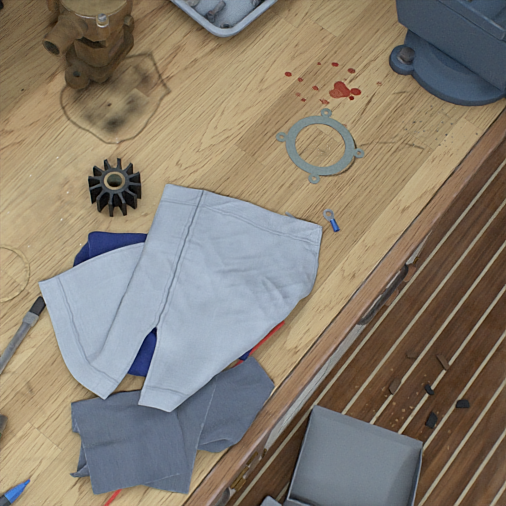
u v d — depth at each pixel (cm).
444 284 199.7
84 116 104.3
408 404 187.6
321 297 97.5
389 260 100.0
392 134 106.9
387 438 183.9
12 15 109.4
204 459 89.3
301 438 182.8
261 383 91.9
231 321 92.7
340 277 98.7
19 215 98.5
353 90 109.0
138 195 99.9
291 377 93.5
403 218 102.3
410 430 185.3
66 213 99.1
